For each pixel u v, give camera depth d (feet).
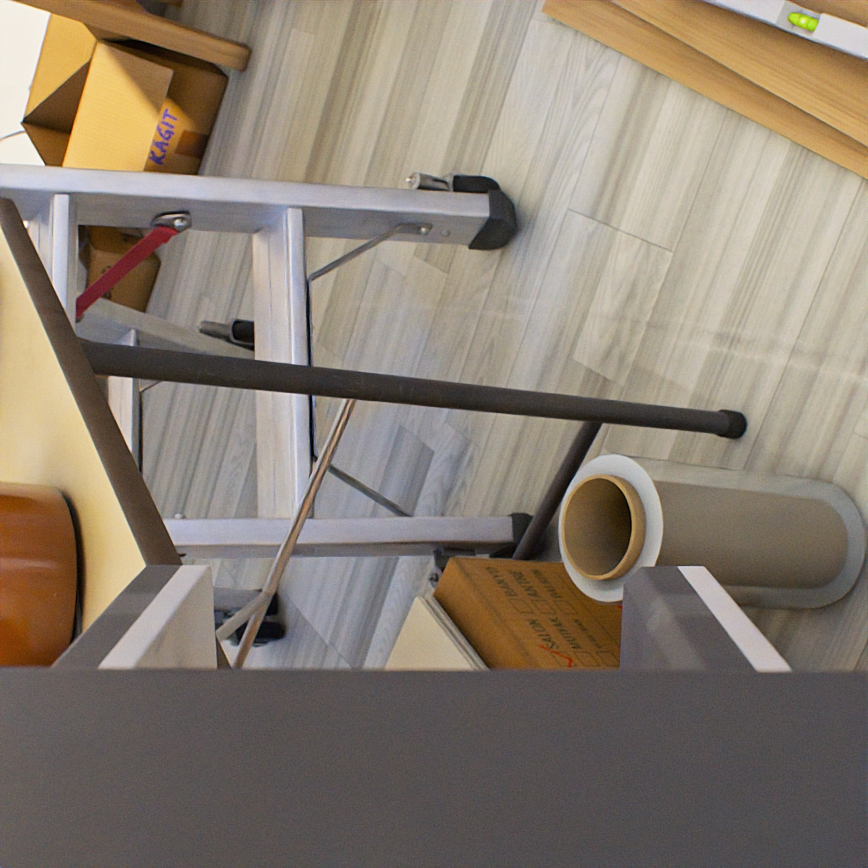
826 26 3.391
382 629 5.392
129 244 8.035
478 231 4.811
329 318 6.074
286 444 4.320
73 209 4.360
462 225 4.746
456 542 4.307
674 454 4.063
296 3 6.748
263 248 4.634
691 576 0.426
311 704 0.222
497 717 0.217
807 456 3.622
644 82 4.372
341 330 5.964
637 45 4.346
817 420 3.606
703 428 3.723
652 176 4.288
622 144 4.433
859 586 3.430
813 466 3.600
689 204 4.126
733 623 0.372
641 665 0.401
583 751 0.205
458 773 0.199
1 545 1.726
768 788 0.194
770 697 0.224
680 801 0.190
